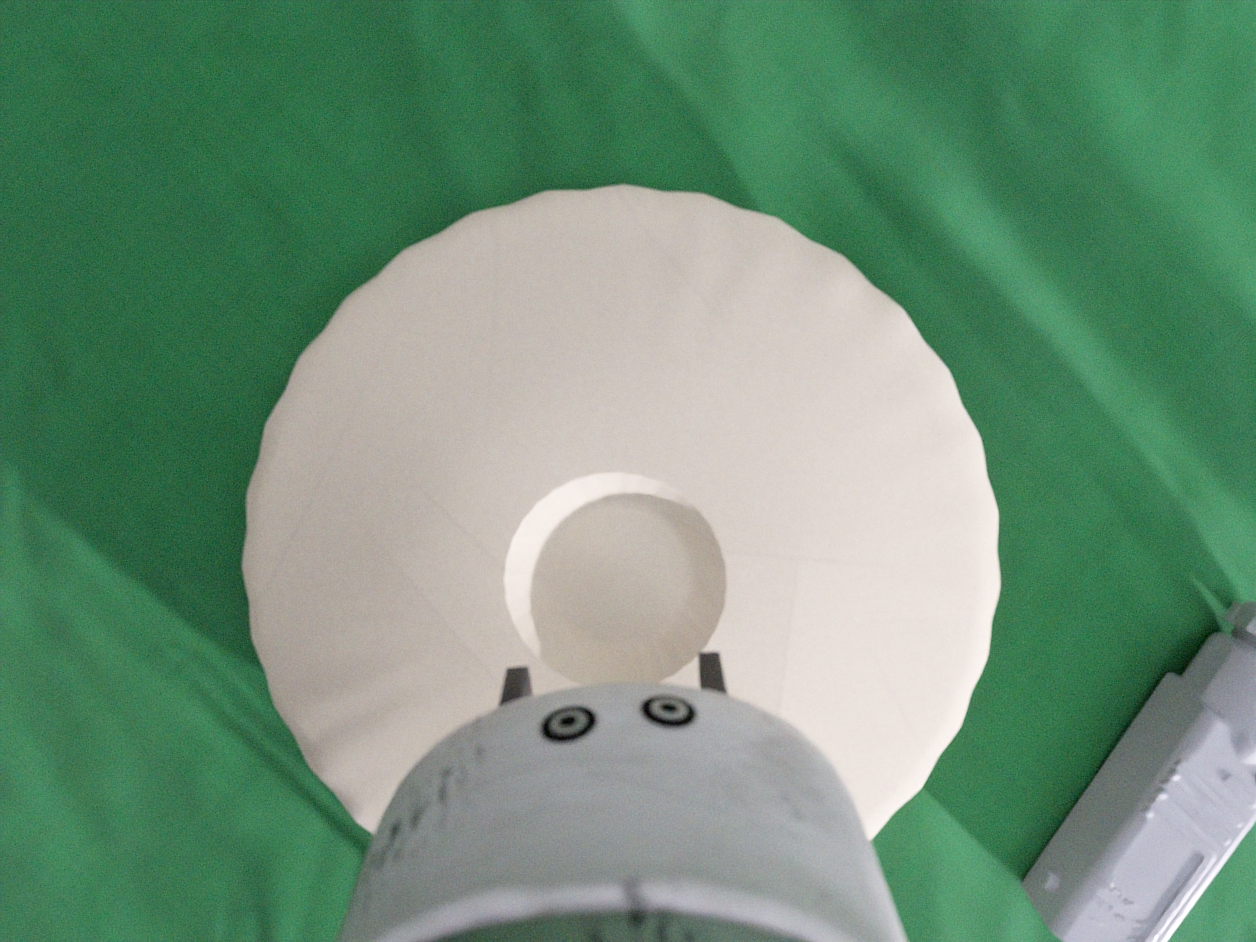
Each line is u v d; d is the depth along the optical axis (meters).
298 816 0.234
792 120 0.209
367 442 0.197
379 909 0.101
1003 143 0.208
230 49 0.211
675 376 0.193
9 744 0.234
